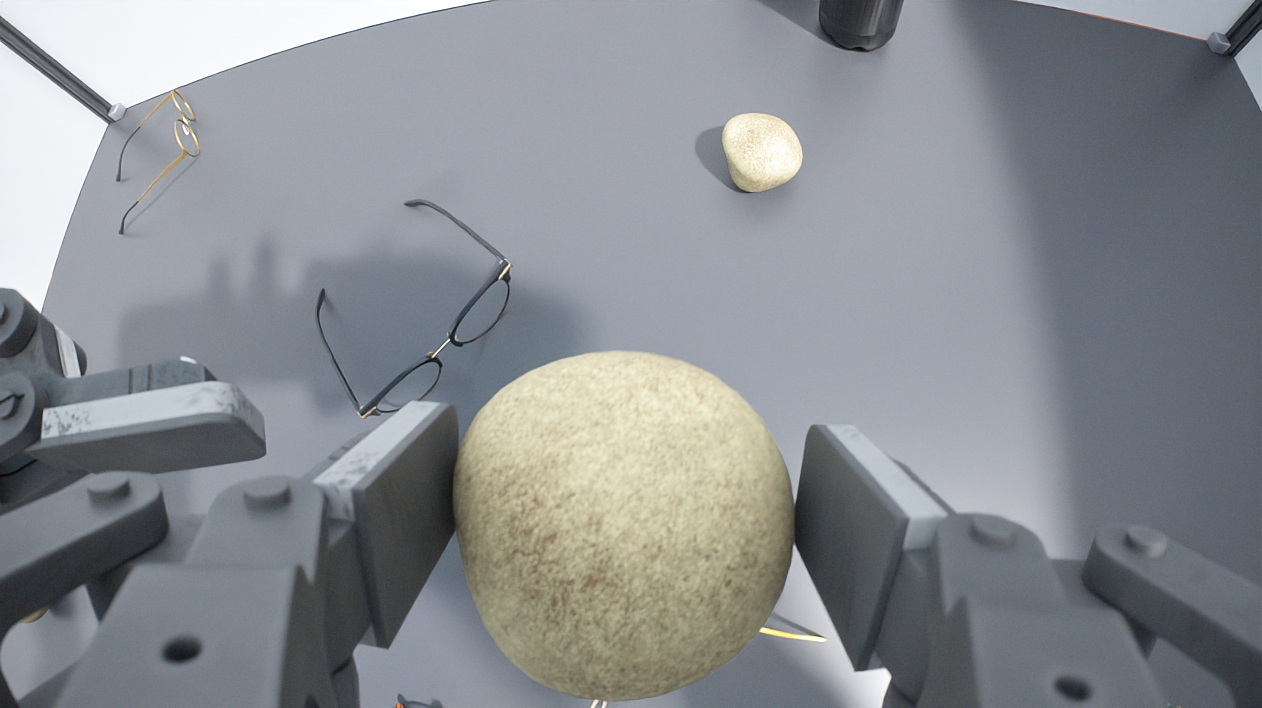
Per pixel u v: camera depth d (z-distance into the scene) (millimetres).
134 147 570
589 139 458
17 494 70
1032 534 51
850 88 445
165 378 77
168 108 579
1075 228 386
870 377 378
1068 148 407
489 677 351
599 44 489
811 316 395
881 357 381
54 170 524
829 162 427
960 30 453
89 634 389
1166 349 348
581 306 418
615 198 439
